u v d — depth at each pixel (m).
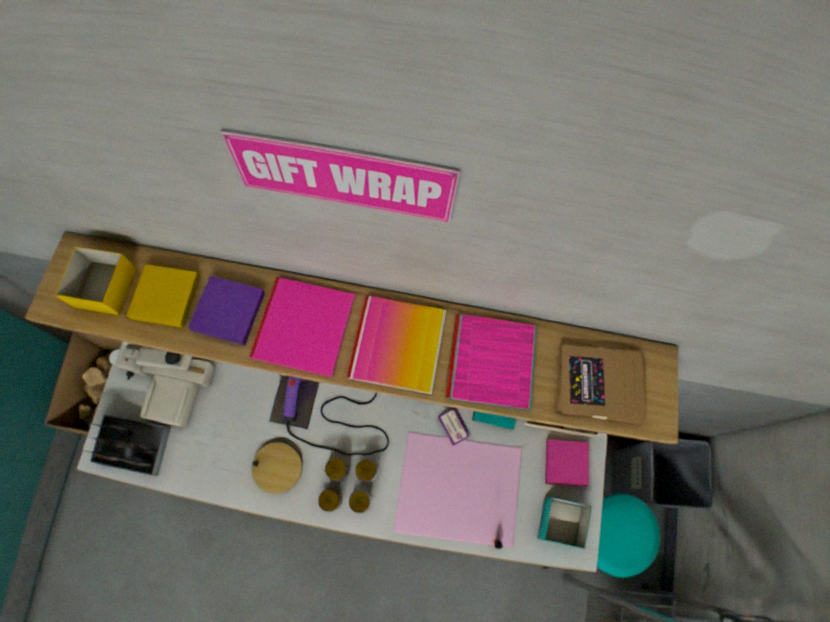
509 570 2.190
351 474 1.443
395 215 0.848
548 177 0.681
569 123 0.578
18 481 1.835
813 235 0.670
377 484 1.438
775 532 1.571
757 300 0.887
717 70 0.462
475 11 0.460
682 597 1.853
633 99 0.523
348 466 1.429
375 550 2.184
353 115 0.631
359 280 1.139
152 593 2.039
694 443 2.030
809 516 1.433
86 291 1.099
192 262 1.146
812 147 0.521
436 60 0.526
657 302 0.976
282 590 2.094
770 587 1.521
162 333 1.081
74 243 1.142
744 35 0.418
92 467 1.387
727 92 0.484
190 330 1.089
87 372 1.966
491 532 1.412
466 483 1.457
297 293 1.126
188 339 1.081
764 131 0.519
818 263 0.732
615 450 2.416
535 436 1.520
